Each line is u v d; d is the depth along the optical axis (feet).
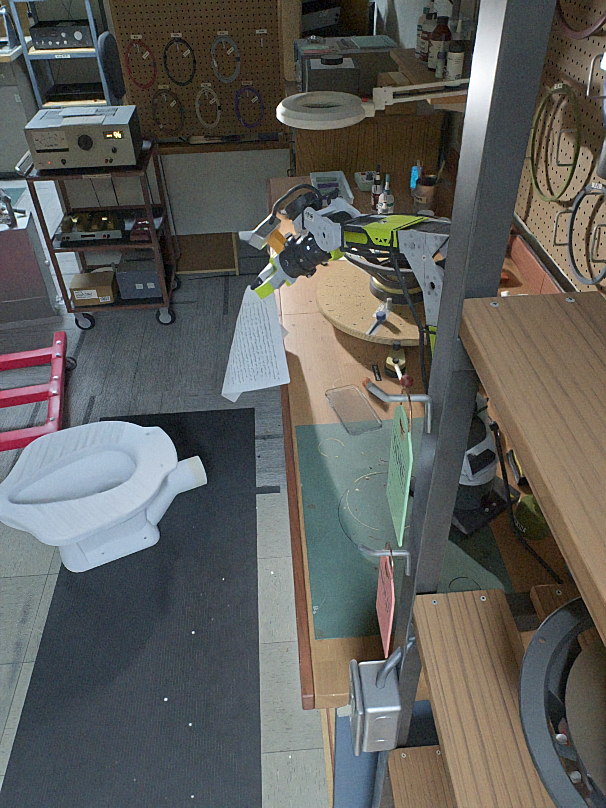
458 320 1.172
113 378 9.407
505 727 1.619
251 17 8.931
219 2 8.787
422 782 2.588
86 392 9.166
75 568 6.712
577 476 0.871
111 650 6.068
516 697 1.677
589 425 0.950
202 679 5.821
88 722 5.550
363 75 7.888
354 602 3.077
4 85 14.429
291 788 5.115
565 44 4.623
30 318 10.522
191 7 8.802
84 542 6.594
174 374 9.443
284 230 6.357
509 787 1.513
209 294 11.235
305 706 2.797
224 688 5.751
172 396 9.042
